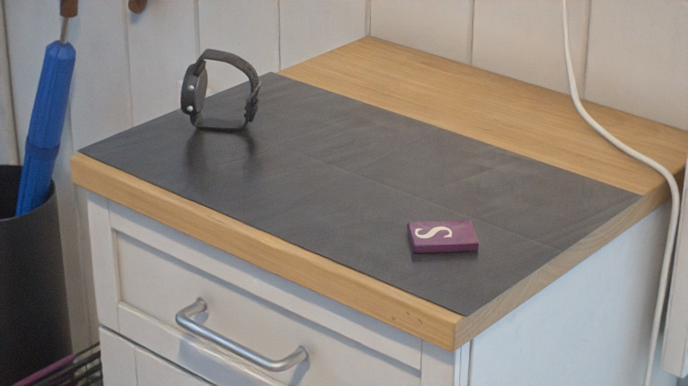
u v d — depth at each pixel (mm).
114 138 1283
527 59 1416
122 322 1307
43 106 1850
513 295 1058
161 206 1183
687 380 1420
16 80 2044
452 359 1031
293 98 1373
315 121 1322
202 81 1292
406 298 1030
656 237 1252
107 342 1337
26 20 1975
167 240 1214
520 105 1366
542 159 1253
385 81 1419
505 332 1075
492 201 1173
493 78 1430
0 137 2092
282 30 1636
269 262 1113
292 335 1158
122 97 1885
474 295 1032
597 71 1364
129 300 1301
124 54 1850
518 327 1090
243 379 1212
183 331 1260
